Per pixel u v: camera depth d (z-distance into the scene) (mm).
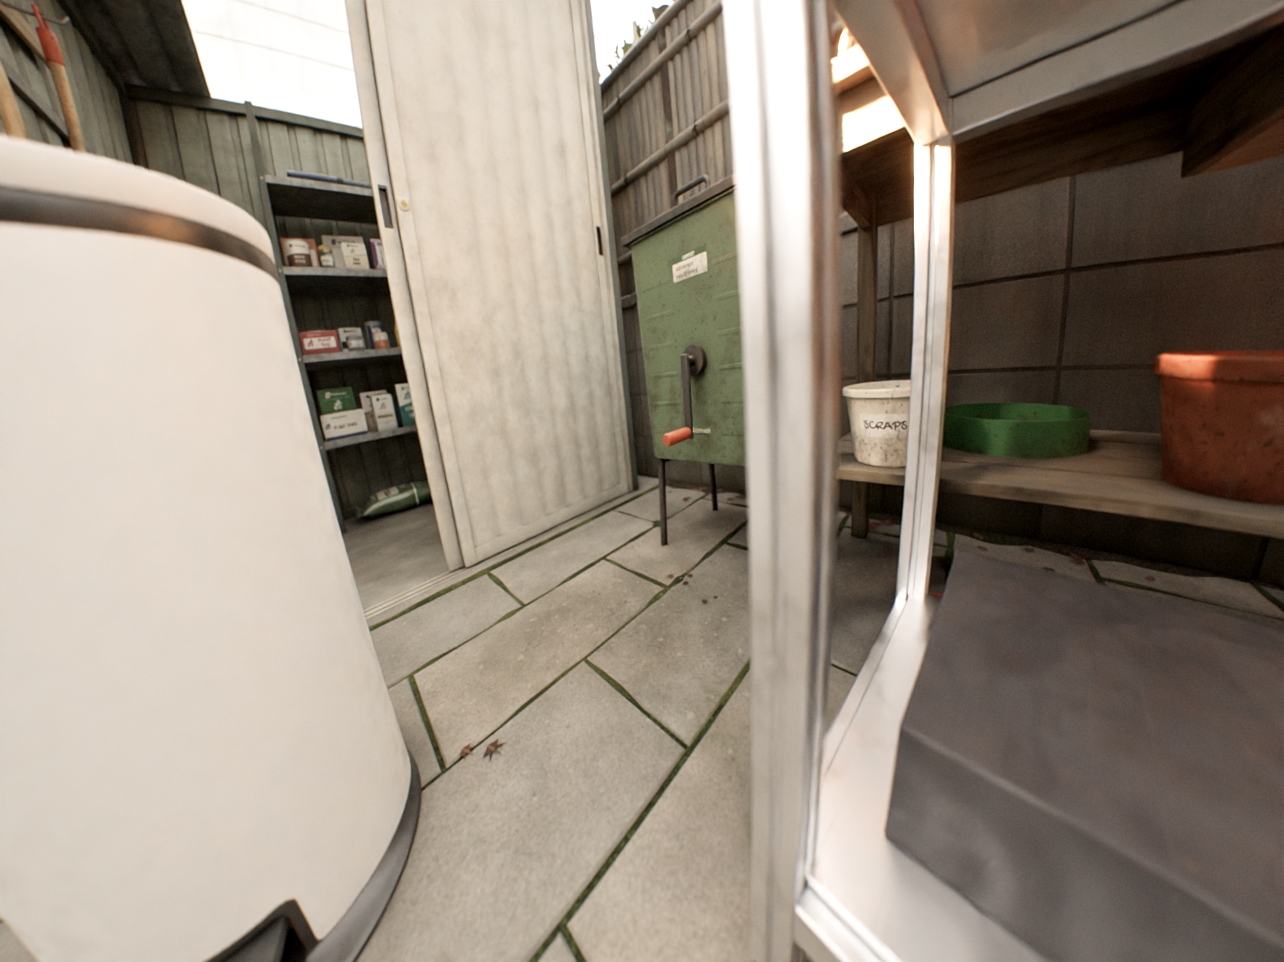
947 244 409
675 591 918
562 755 541
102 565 221
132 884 238
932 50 306
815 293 157
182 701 258
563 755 540
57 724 208
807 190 146
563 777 508
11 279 180
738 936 332
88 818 220
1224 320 559
